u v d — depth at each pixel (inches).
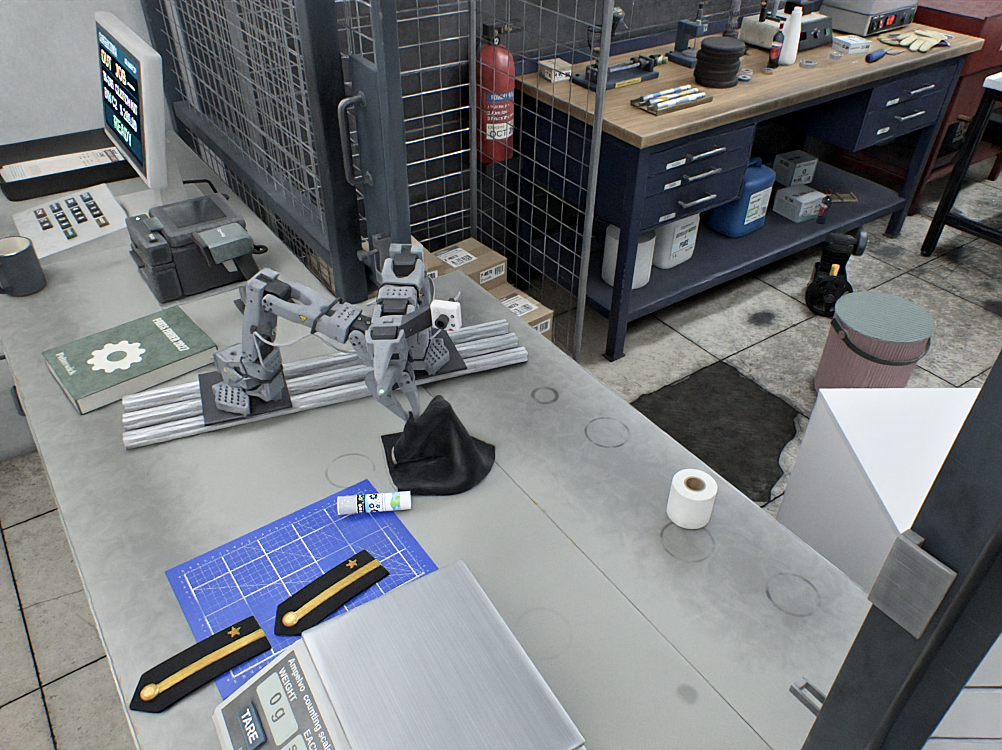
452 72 108.00
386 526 43.77
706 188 110.16
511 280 135.64
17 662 78.45
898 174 158.49
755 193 129.48
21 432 99.61
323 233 63.30
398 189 52.75
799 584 41.20
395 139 50.66
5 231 70.19
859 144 126.92
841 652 38.12
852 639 38.70
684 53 118.24
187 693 35.75
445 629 34.31
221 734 33.40
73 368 52.61
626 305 113.49
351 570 41.11
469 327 57.79
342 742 31.01
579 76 110.98
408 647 33.60
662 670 37.18
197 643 37.67
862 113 123.70
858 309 106.87
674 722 35.20
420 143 110.89
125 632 38.47
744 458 102.70
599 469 47.66
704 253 129.40
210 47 88.85
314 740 31.46
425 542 43.02
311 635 34.01
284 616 38.73
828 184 151.14
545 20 112.34
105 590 40.37
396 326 38.77
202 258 61.01
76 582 85.91
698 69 110.39
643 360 119.07
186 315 57.78
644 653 37.86
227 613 39.24
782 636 38.74
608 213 108.98
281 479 46.65
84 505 44.89
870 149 164.88
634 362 118.64
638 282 119.92
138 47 61.00
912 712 29.77
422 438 45.63
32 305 60.97
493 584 40.88
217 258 55.71
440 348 54.09
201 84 84.86
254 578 40.91
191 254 60.33
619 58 120.78
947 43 126.37
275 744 32.01
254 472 47.08
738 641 38.47
